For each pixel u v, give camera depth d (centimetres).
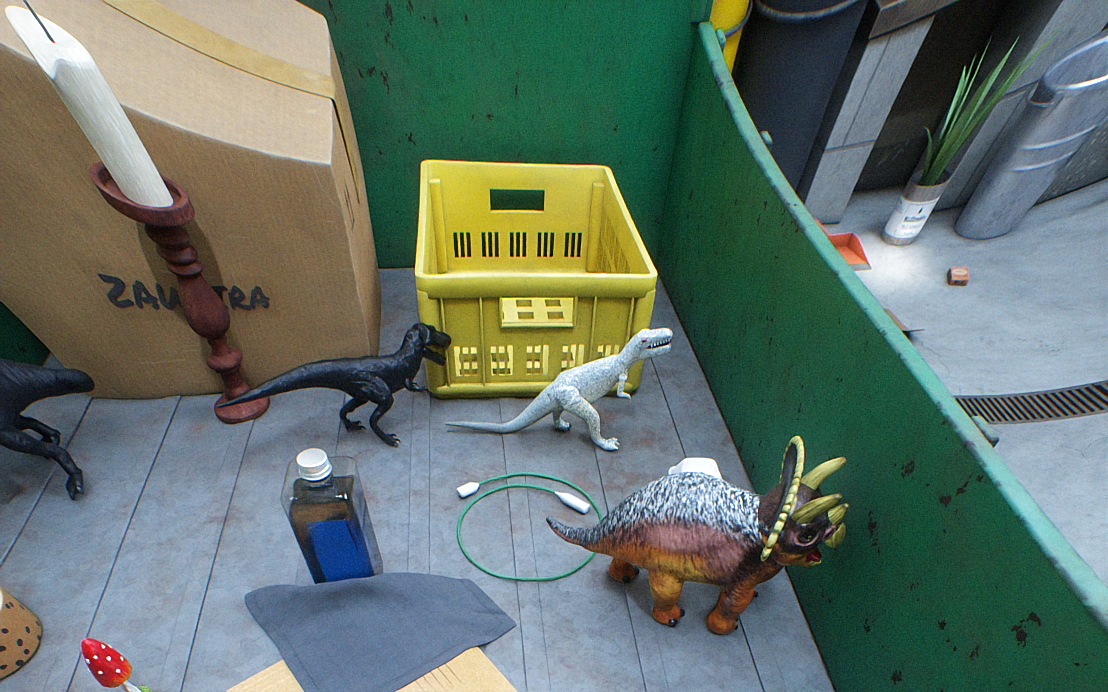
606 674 62.0
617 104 91.5
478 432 81.6
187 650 60.7
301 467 52.4
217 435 79.3
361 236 79.4
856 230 263.6
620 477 78.1
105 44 66.7
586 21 86.6
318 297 75.7
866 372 52.2
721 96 79.0
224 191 66.1
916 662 49.2
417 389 76.0
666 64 89.9
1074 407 194.1
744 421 78.7
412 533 70.7
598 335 79.5
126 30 69.0
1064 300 228.0
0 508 70.4
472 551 70.1
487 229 98.8
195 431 79.7
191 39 71.5
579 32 87.0
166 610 63.6
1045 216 260.0
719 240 80.5
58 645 60.6
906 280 240.0
